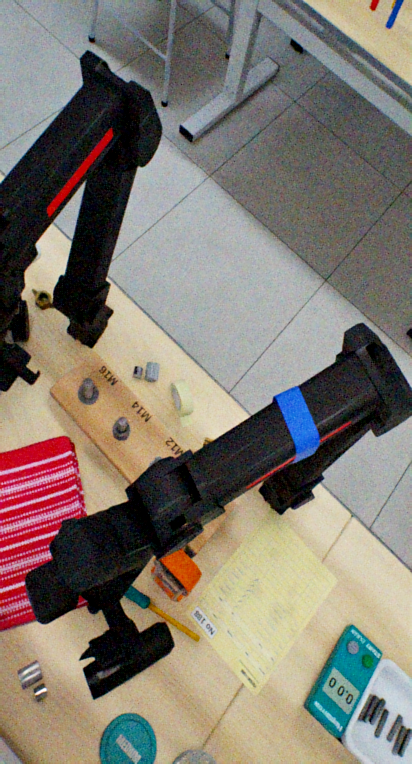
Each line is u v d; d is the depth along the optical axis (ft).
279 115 8.022
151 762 2.489
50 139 2.030
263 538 2.995
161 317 6.400
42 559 2.723
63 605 1.883
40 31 7.804
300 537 3.036
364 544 3.086
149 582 2.807
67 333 3.248
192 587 2.458
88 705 2.555
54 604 1.878
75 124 2.057
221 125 7.739
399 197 7.824
